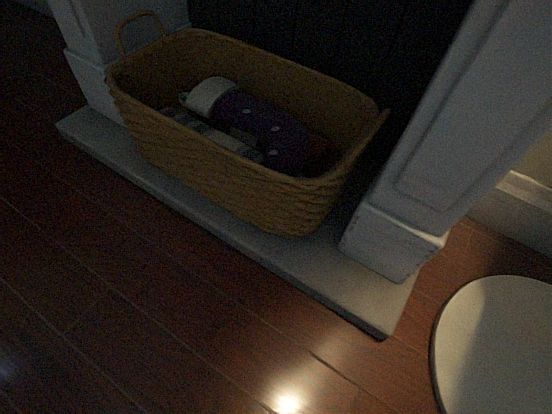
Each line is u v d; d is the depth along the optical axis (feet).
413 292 1.465
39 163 1.771
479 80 0.663
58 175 1.730
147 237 1.544
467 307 1.389
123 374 1.197
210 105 1.516
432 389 1.233
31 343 1.235
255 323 1.341
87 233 1.535
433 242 1.062
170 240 1.543
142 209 1.636
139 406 1.140
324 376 1.239
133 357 1.233
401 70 1.355
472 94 0.690
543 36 0.555
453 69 0.692
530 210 1.506
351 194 1.634
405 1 1.170
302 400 1.186
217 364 1.240
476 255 1.601
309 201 1.165
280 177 1.086
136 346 1.257
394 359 1.290
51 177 1.719
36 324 1.278
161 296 1.382
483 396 1.177
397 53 1.316
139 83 1.562
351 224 1.246
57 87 2.175
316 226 1.444
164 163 1.559
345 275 1.371
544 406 1.131
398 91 1.427
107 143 1.736
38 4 2.707
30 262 1.430
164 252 1.504
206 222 1.501
